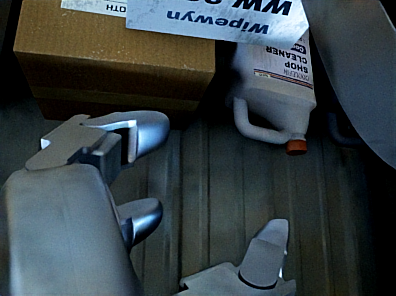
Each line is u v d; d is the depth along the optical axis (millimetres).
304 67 801
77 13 568
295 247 978
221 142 1009
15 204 107
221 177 980
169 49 584
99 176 129
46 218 104
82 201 113
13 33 927
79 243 100
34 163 132
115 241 106
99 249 101
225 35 563
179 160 941
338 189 1073
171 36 592
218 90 1053
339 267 1003
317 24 124
